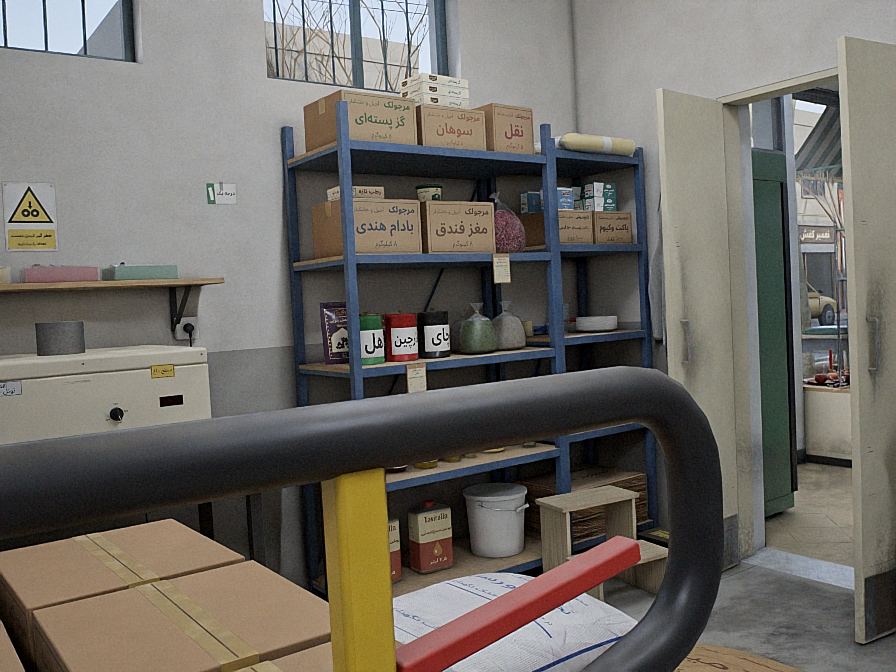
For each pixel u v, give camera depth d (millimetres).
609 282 4259
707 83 3694
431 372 3822
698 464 411
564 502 3376
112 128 2985
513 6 4112
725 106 3652
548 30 4252
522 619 347
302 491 3438
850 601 3160
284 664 947
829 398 5508
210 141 3203
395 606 1726
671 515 424
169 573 1301
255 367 3315
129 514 255
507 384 346
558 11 4294
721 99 3643
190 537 1508
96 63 2950
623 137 4117
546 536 3433
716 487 415
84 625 1092
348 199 2993
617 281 4214
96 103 2952
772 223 4323
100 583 1265
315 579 3416
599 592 3133
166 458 255
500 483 3814
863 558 2746
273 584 1228
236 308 3268
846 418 5418
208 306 3201
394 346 3271
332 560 303
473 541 3645
